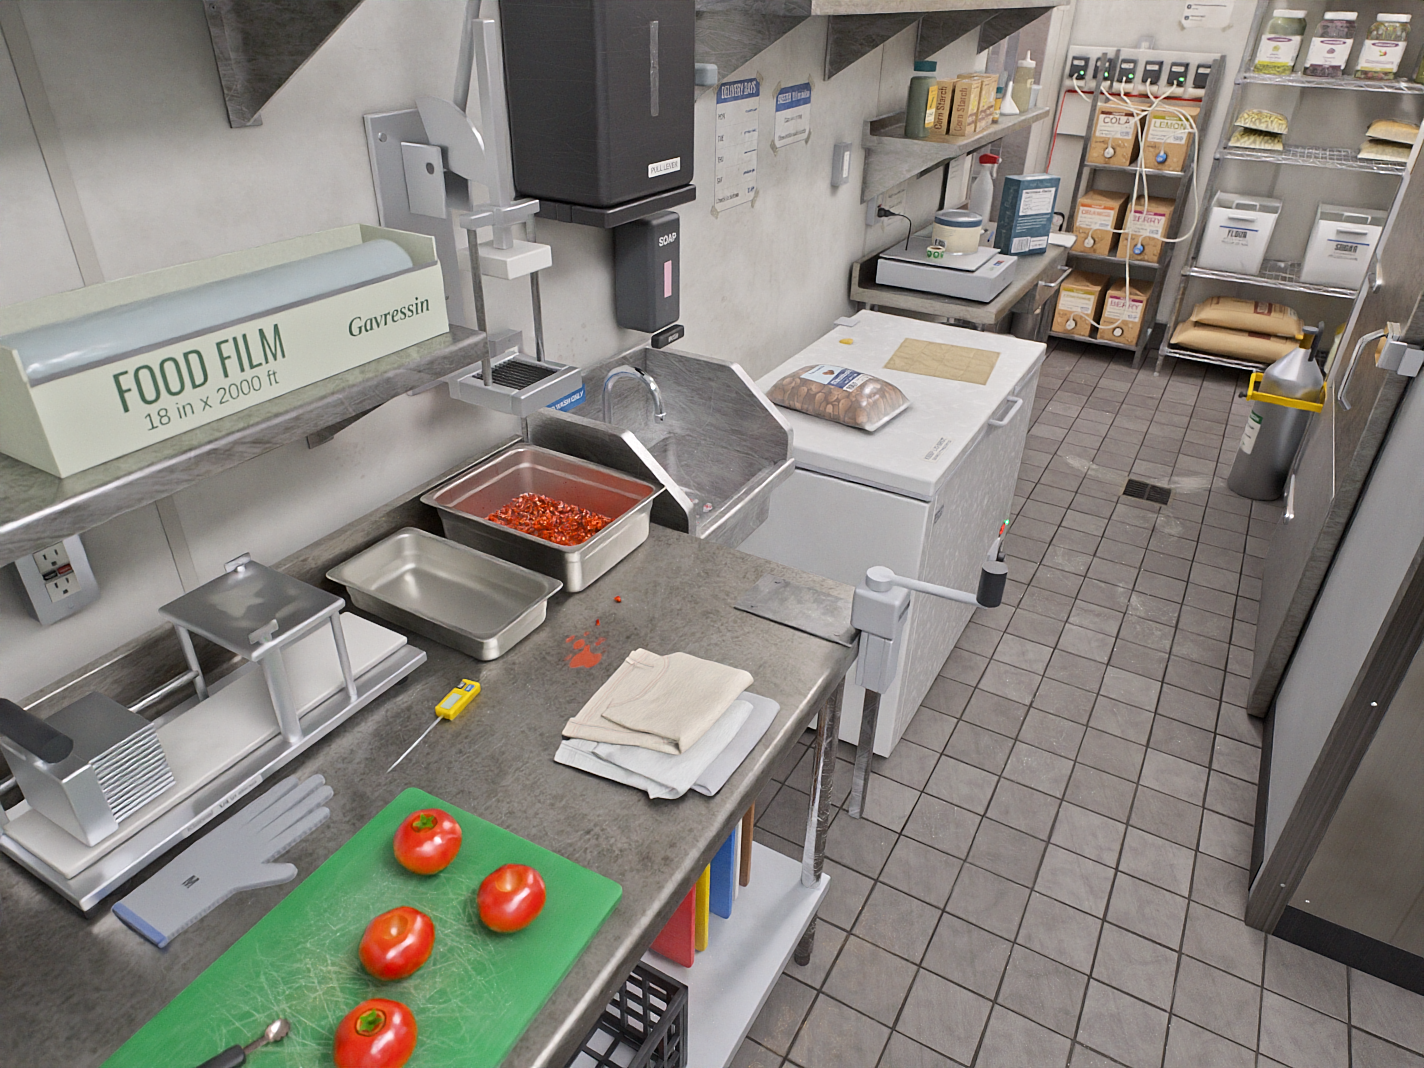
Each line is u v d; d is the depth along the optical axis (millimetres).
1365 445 2213
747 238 2401
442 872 1010
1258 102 4628
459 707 1238
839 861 2185
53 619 1100
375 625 1336
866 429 2183
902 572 2145
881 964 1960
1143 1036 1840
